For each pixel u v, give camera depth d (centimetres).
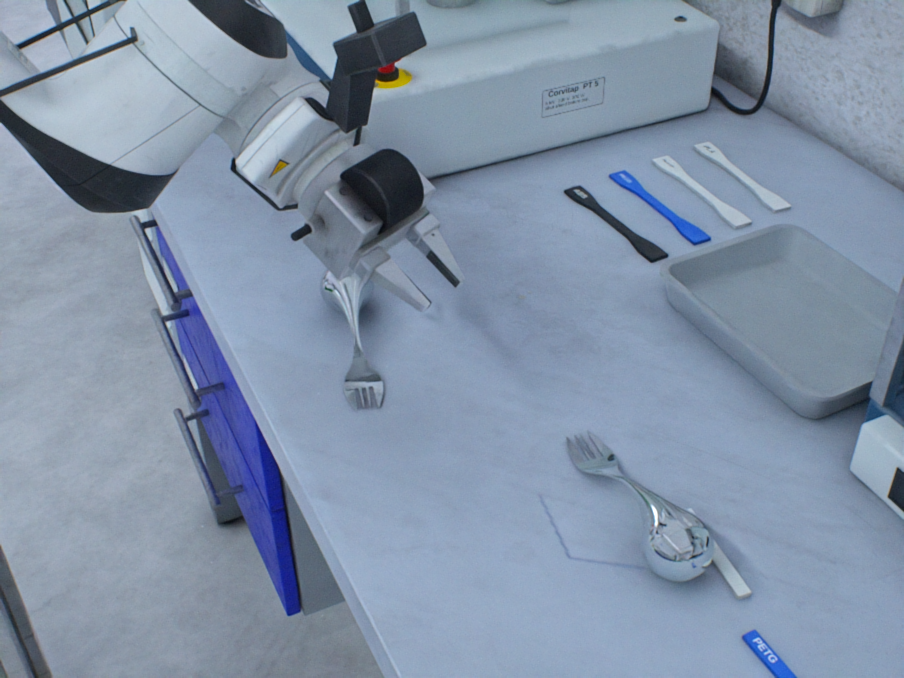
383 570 74.2
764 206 111.0
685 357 91.9
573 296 99.1
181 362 130.3
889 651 68.5
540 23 121.4
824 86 121.1
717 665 67.9
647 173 116.7
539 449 83.4
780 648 68.8
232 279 101.9
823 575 73.4
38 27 358.6
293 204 79.7
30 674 93.7
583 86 117.7
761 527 76.8
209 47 68.9
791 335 93.5
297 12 124.9
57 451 199.3
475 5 125.9
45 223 261.9
